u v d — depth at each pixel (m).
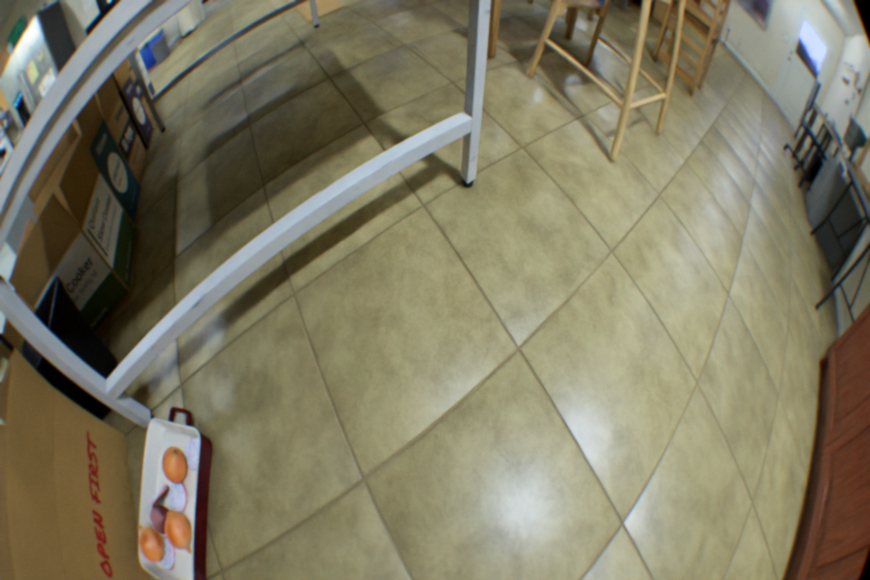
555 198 0.954
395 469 0.636
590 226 0.905
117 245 0.801
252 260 0.620
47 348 0.271
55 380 0.387
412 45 1.459
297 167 1.056
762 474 0.486
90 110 0.639
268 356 0.749
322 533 0.573
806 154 1.183
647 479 0.578
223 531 0.552
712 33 1.051
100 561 0.299
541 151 1.056
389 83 1.277
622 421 0.647
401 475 0.630
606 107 1.229
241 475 0.617
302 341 0.766
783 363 0.627
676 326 0.744
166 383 0.707
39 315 0.404
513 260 0.853
